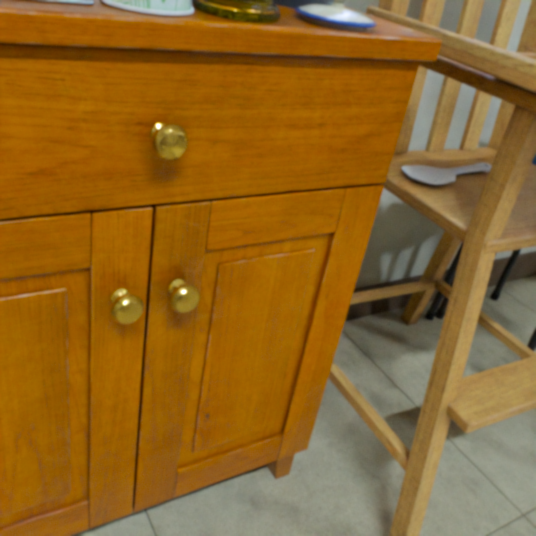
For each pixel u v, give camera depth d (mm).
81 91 470
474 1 917
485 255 752
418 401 1232
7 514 690
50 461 679
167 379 699
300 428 908
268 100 563
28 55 437
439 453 839
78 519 756
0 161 468
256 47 514
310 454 1063
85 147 497
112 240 559
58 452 677
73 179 507
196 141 547
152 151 530
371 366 1307
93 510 761
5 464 646
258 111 564
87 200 524
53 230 523
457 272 777
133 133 512
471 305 769
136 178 537
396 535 880
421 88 949
